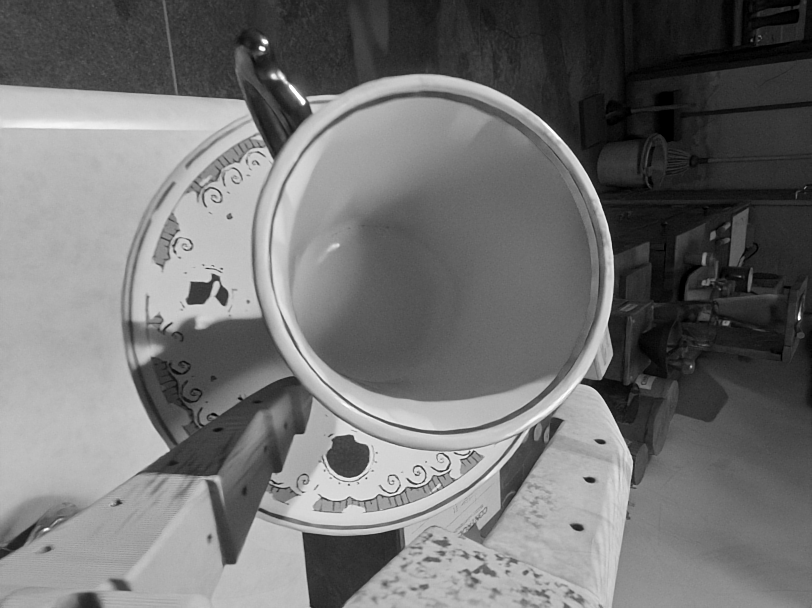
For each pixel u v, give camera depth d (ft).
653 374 4.789
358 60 5.226
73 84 3.435
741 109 9.335
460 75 6.476
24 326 0.813
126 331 0.439
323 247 0.453
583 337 0.306
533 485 0.253
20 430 0.824
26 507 0.842
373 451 0.512
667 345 2.952
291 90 0.306
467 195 0.385
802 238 6.664
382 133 0.325
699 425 4.211
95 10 3.482
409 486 0.496
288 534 1.256
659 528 3.086
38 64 3.283
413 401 0.340
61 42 3.361
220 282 0.498
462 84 0.299
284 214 0.292
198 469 0.276
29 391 0.828
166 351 0.455
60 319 0.849
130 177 0.905
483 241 0.405
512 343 0.360
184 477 0.270
